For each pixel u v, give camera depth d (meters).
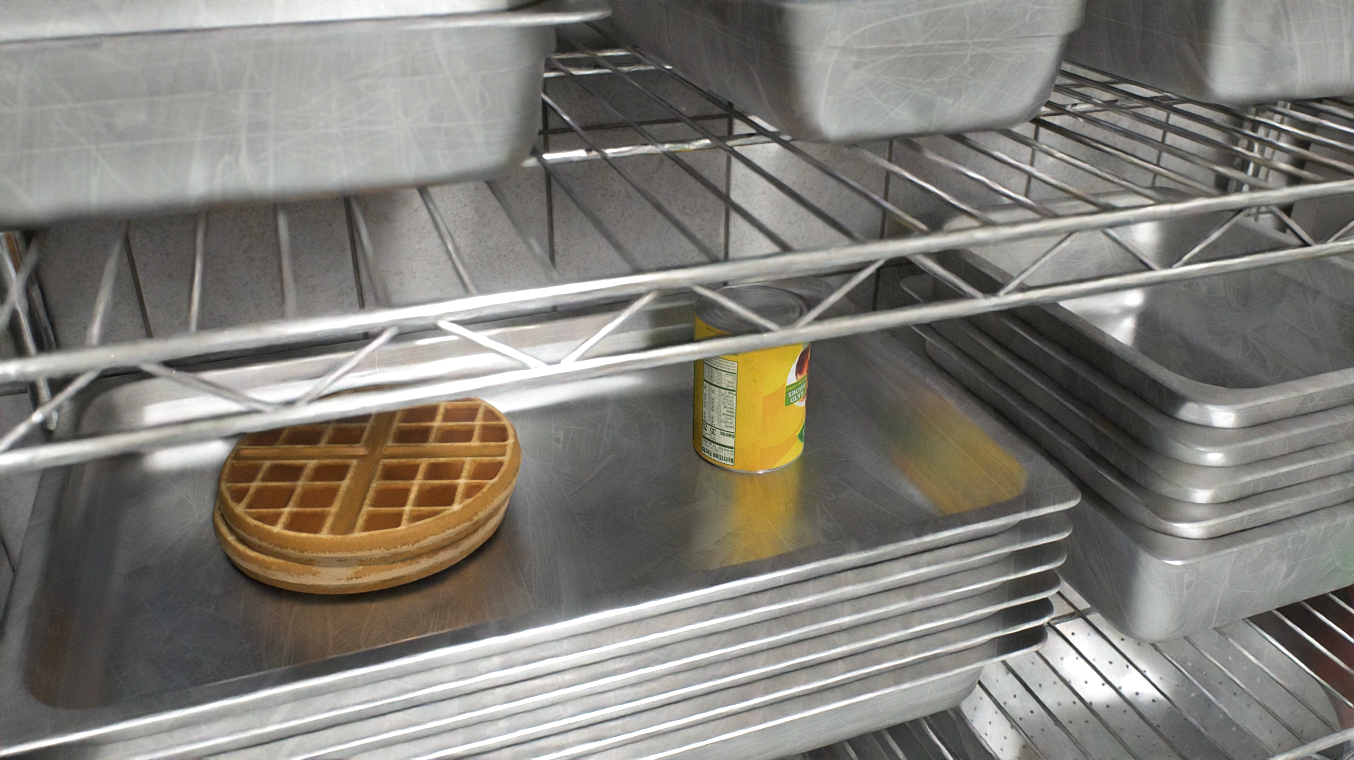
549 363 0.333
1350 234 1.017
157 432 0.296
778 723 0.558
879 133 0.446
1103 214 0.381
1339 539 0.700
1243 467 0.615
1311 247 0.427
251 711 0.454
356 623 0.566
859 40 0.411
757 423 0.679
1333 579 0.729
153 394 0.678
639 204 0.853
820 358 0.803
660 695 0.519
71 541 0.556
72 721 0.421
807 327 0.358
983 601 0.582
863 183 0.917
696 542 0.631
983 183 0.414
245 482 0.612
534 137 0.407
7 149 0.332
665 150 0.447
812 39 0.413
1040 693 1.109
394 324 0.305
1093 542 0.703
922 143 0.919
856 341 0.758
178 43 0.320
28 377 0.277
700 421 0.701
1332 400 0.621
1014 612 0.604
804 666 0.564
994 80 0.447
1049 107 0.526
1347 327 0.752
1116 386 0.647
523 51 0.374
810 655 0.544
